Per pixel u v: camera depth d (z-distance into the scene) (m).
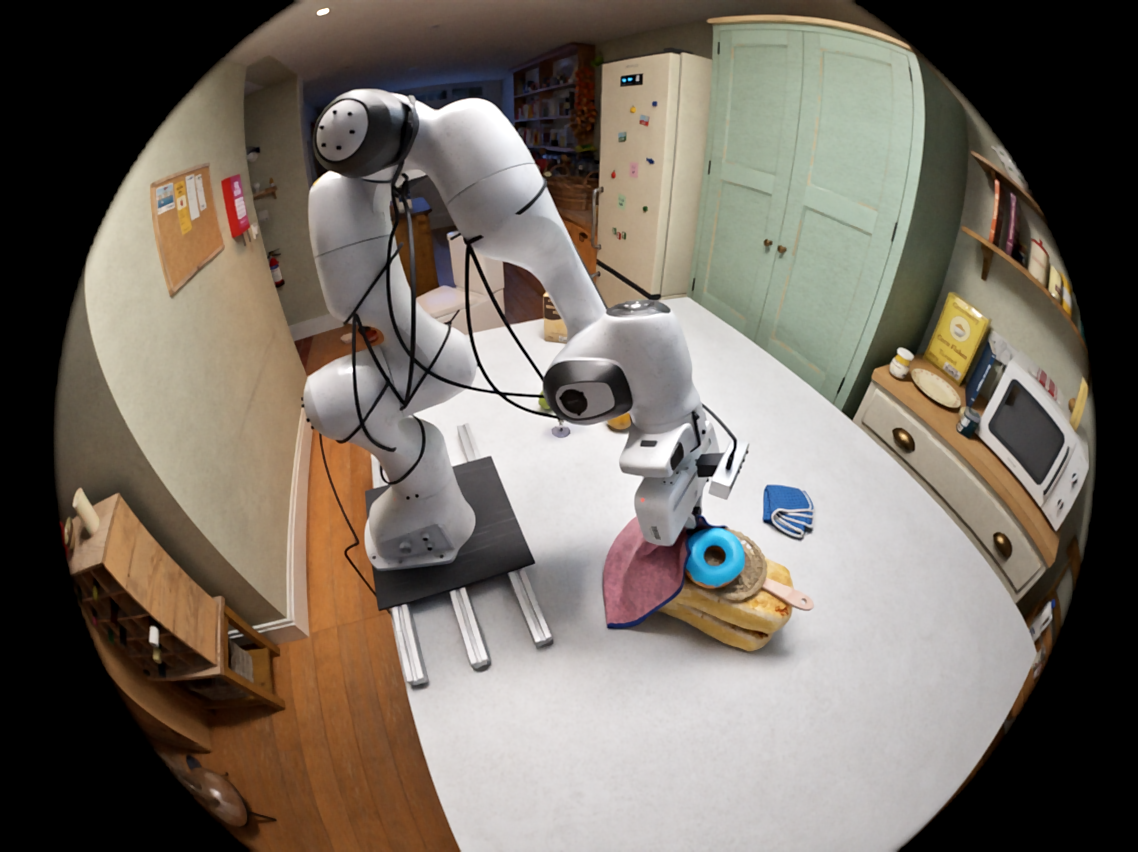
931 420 0.945
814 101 0.873
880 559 0.732
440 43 2.029
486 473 0.873
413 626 0.637
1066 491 0.507
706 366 1.268
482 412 1.083
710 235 1.606
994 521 0.764
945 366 1.116
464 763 0.483
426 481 0.620
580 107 2.688
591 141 3.060
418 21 1.389
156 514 0.735
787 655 0.605
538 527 0.817
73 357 0.357
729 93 1.163
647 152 1.540
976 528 0.833
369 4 0.889
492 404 1.109
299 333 3.076
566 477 0.917
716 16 1.327
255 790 0.773
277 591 1.222
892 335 1.118
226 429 1.154
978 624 0.564
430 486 0.631
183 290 0.893
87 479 0.528
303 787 0.861
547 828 0.414
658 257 1.781
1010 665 0.444
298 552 1.513
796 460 0.960
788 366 1.447
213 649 0.817
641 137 1.532
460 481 0.855
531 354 1.301
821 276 1.183
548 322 1.308
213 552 0.905
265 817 0.668
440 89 4.282
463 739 0.512
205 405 1.021
